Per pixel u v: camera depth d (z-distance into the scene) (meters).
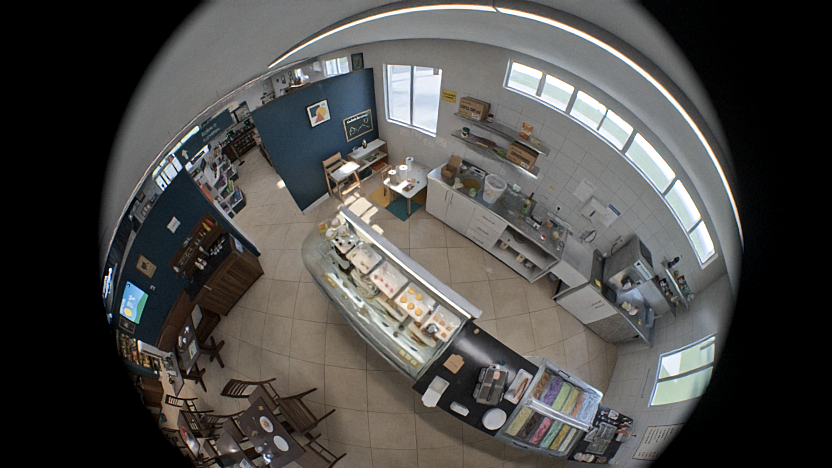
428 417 1.593
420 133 2.864
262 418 0.803
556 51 0.452
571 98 1.131
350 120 2.777
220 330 1.757
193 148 0.643
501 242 2.757
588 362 1.783
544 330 2.197
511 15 0.231
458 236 3.070
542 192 2.130
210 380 1.118
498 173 2.447
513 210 2.243
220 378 1.252
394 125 3.089
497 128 1.791
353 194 3.536
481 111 1.742
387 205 3.383
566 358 1.902
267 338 1.929
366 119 3.030
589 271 1.799
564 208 2.011
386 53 1.947
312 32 0.418
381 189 3.618
